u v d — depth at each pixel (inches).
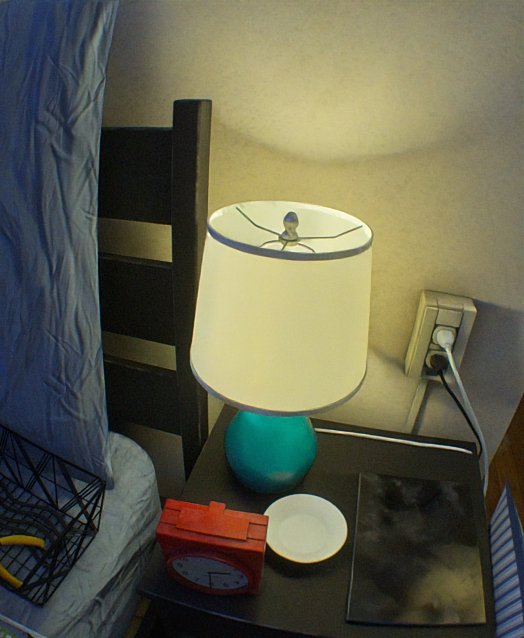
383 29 18.62
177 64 21.47
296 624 16.28
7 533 18.46
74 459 20.74
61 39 15.34
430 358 23.72
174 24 20.42
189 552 15.76
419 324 23.42
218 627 18.52
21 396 19.57
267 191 23.78
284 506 21.72
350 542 20.55
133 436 35.09
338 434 27.82
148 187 20.72
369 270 17.83
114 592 19.91
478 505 22.52
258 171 23.38
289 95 21.20
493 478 51.47
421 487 23.59
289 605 17.18
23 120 15.90
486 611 16.24
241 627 17.89
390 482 23.95
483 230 22.02
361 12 18.43
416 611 16.45
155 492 25.42
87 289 18.99
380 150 21.50
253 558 15.73
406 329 25.59
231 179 23.89
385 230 23.32
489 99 18.93
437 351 23.57
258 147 22.79
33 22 15.23
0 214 16.80
